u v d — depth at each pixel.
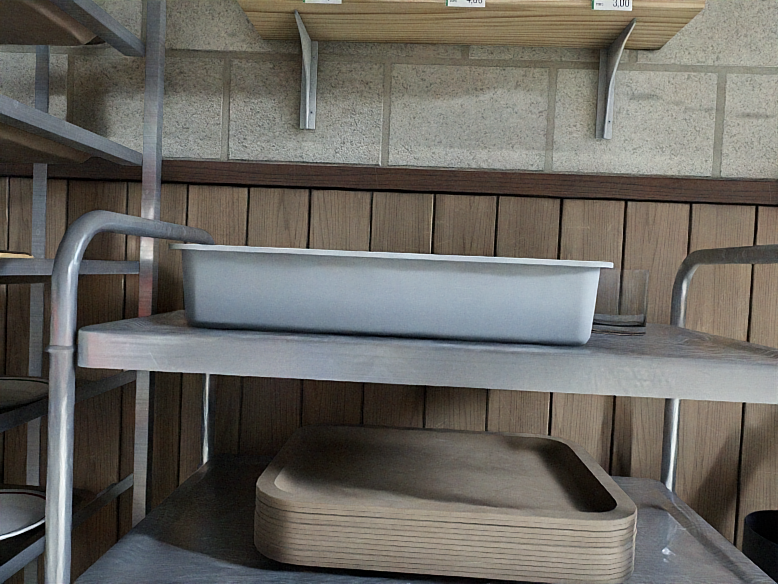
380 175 1.116
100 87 1.155
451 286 0.710
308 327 0.726
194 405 1.159
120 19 1.148
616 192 1.096
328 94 1.133
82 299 1.162
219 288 0.725
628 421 1.120
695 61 1.099
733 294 1.102
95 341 0.633
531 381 0.612
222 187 1.141
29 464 1.122
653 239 1.106
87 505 0.950
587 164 1.116
